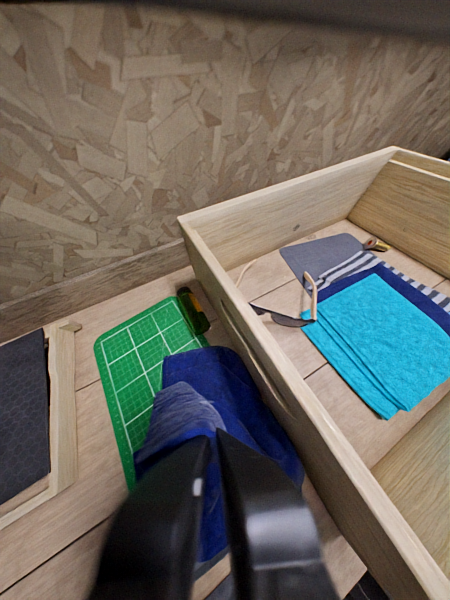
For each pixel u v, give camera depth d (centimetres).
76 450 19.9
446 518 11.8
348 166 27.6
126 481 18.3
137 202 22.9
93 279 27.3
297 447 16.7
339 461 8.6
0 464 17.3
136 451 19.3
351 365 23.3
